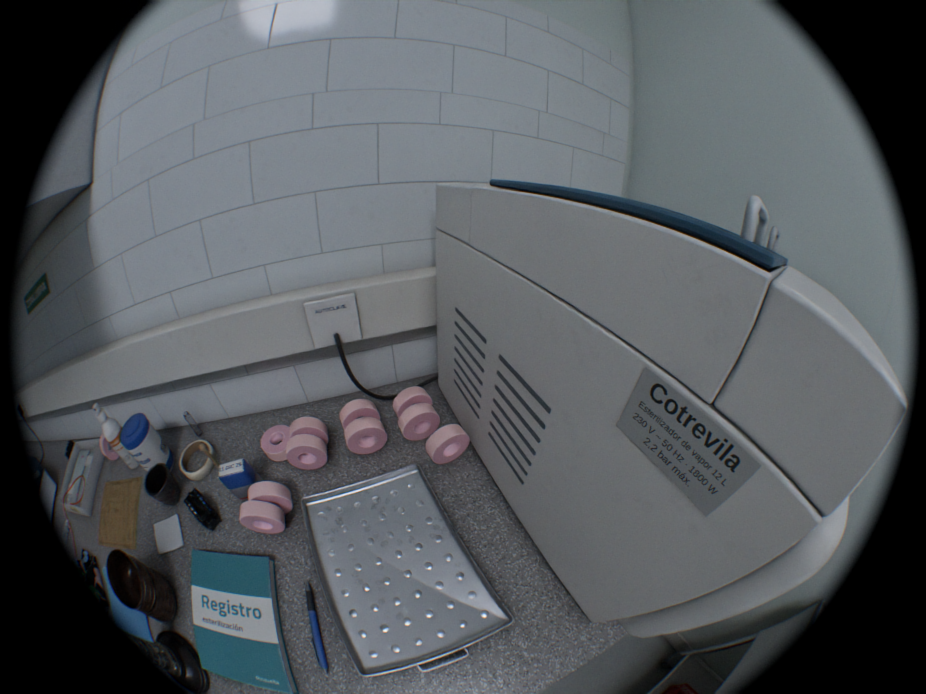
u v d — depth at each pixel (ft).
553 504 0.808
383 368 1.843
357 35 0.771
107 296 0.674
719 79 0.783
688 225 0.356
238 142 0.829
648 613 0.403
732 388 0.288
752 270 0.236
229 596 0.505
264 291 1.260
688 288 0.345
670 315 0.387
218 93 0.620
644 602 0.404
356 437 1.321
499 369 1.008
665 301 0.391
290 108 0.868
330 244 1.317
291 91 0.819
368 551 0.941
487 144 1.377
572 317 0.619
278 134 0.912
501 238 0.823
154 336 0.886
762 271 0.224
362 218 1.325
